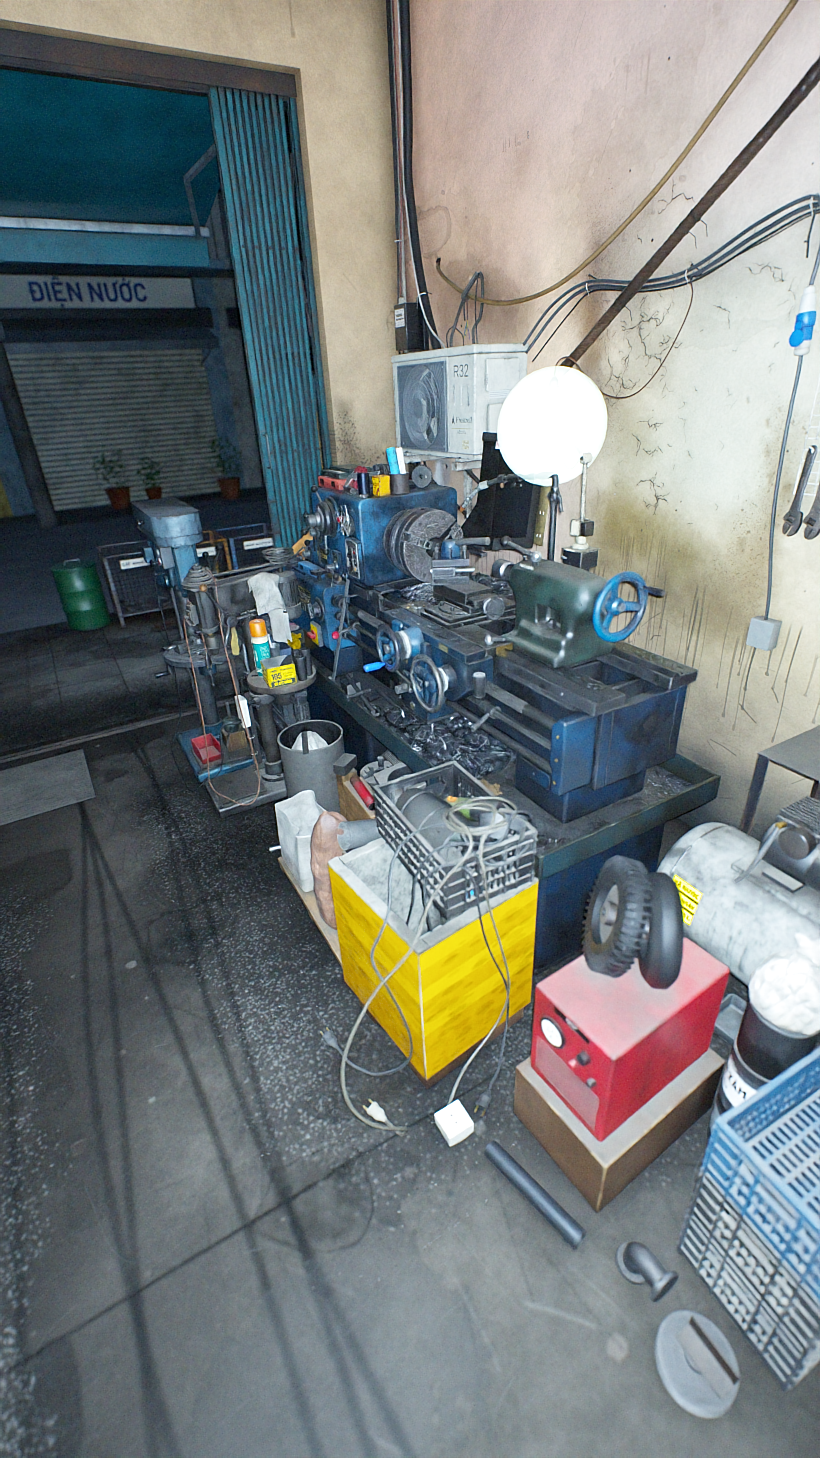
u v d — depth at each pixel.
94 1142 1.618
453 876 1.433
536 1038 1.453
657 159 1.985
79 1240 1.430
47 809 2.963
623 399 2.336
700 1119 1.592
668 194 1.985
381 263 3.265
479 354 2.439
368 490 2.363
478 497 2.496
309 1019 1.904
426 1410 1.165
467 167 2.697
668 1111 1.428
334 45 2.819
